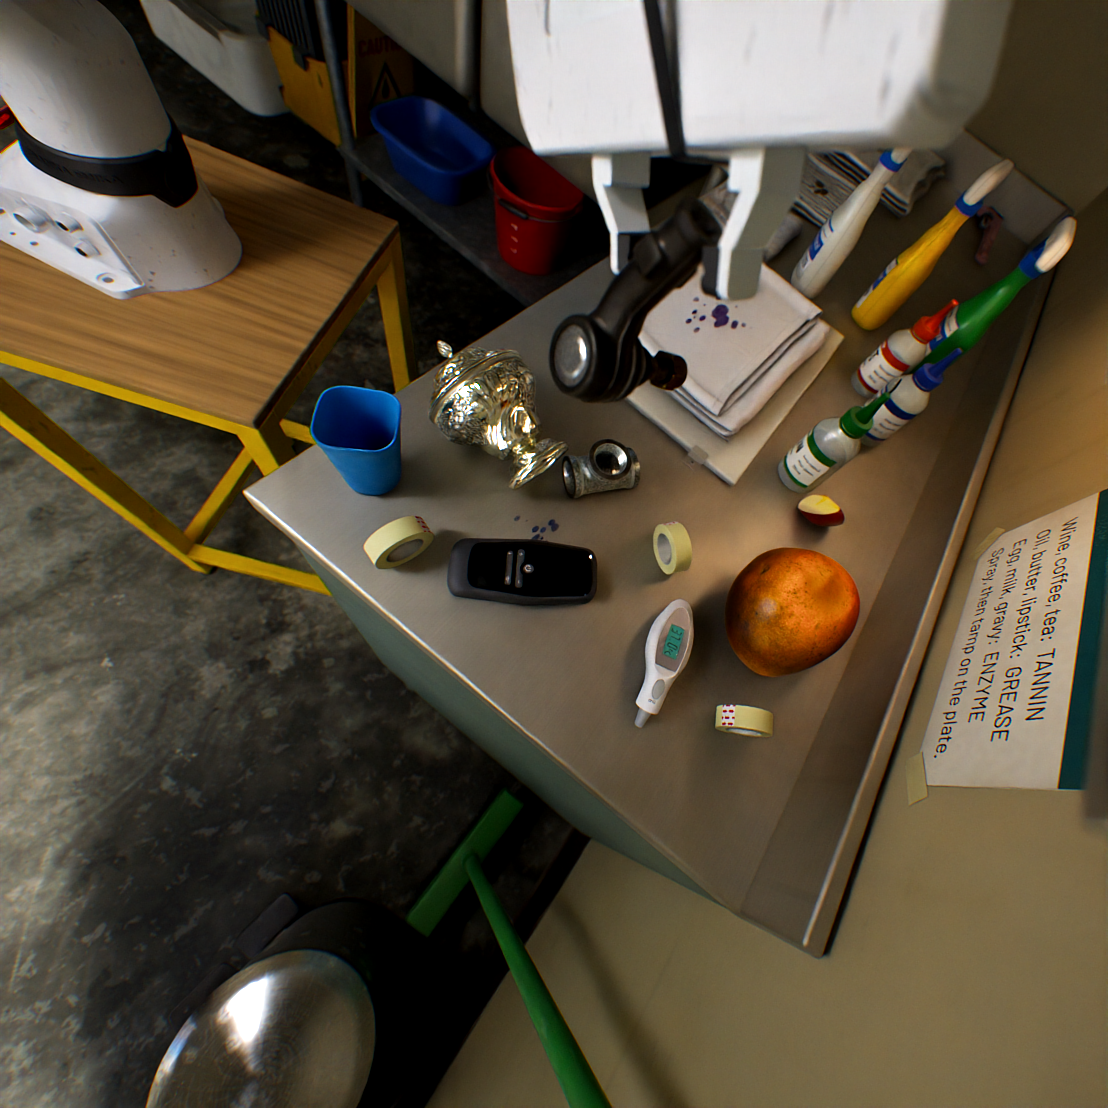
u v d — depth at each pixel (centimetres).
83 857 93.6
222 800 102.8
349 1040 68.9
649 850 54.9
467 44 118.1
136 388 53.7
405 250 177.6
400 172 162.2
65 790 96.5
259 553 123.6
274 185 69.9
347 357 153.2
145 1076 85.4
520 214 141.0
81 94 43.6
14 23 38.5
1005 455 69.0
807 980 38.1
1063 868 28.9
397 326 88.0
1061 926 27.1
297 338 61.4
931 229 78.1
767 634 48.6
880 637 57.7
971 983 28.8
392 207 184.0
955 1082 26.3
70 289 55.4
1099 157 115.2
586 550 53.0
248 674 112.9
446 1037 95.5
